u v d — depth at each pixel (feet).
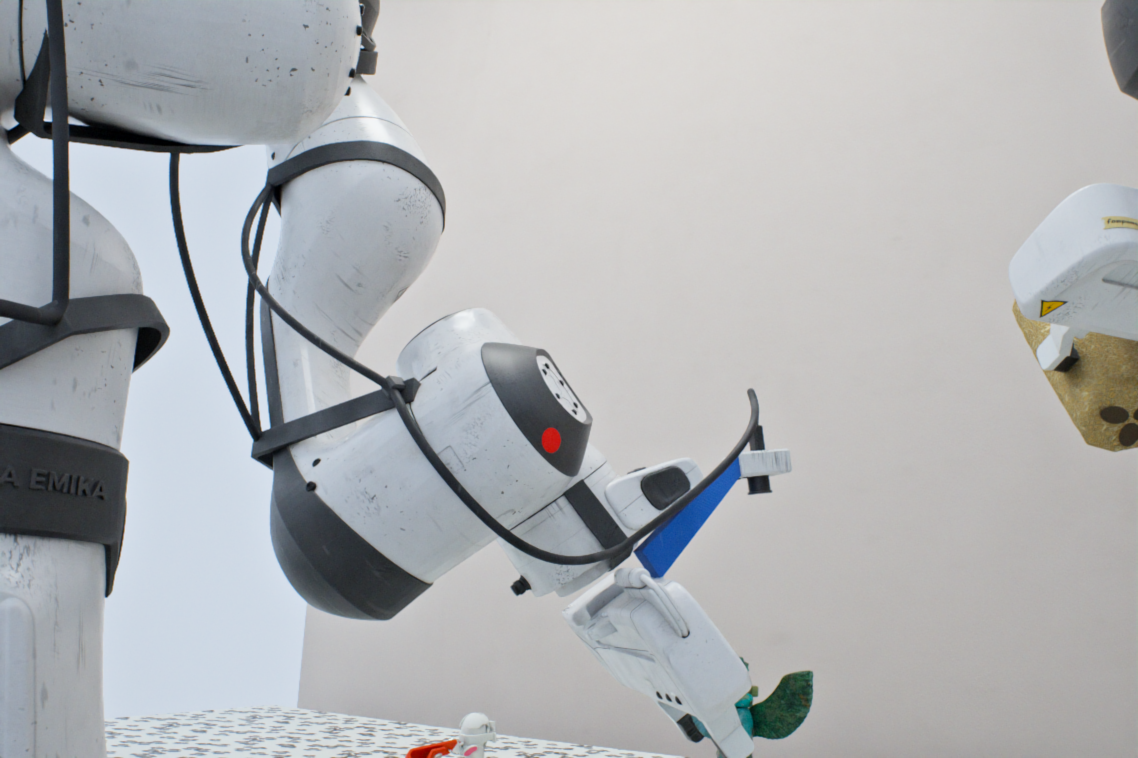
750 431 1.934
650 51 3.896
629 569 1.837
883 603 3.016
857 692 2.994
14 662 0.956
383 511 1.628
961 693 2.853
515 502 1.669
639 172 3.794
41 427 1.063
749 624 3.202
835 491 3.165
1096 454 2.821
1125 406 1.835
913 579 2.990
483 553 3.749
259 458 1.870
